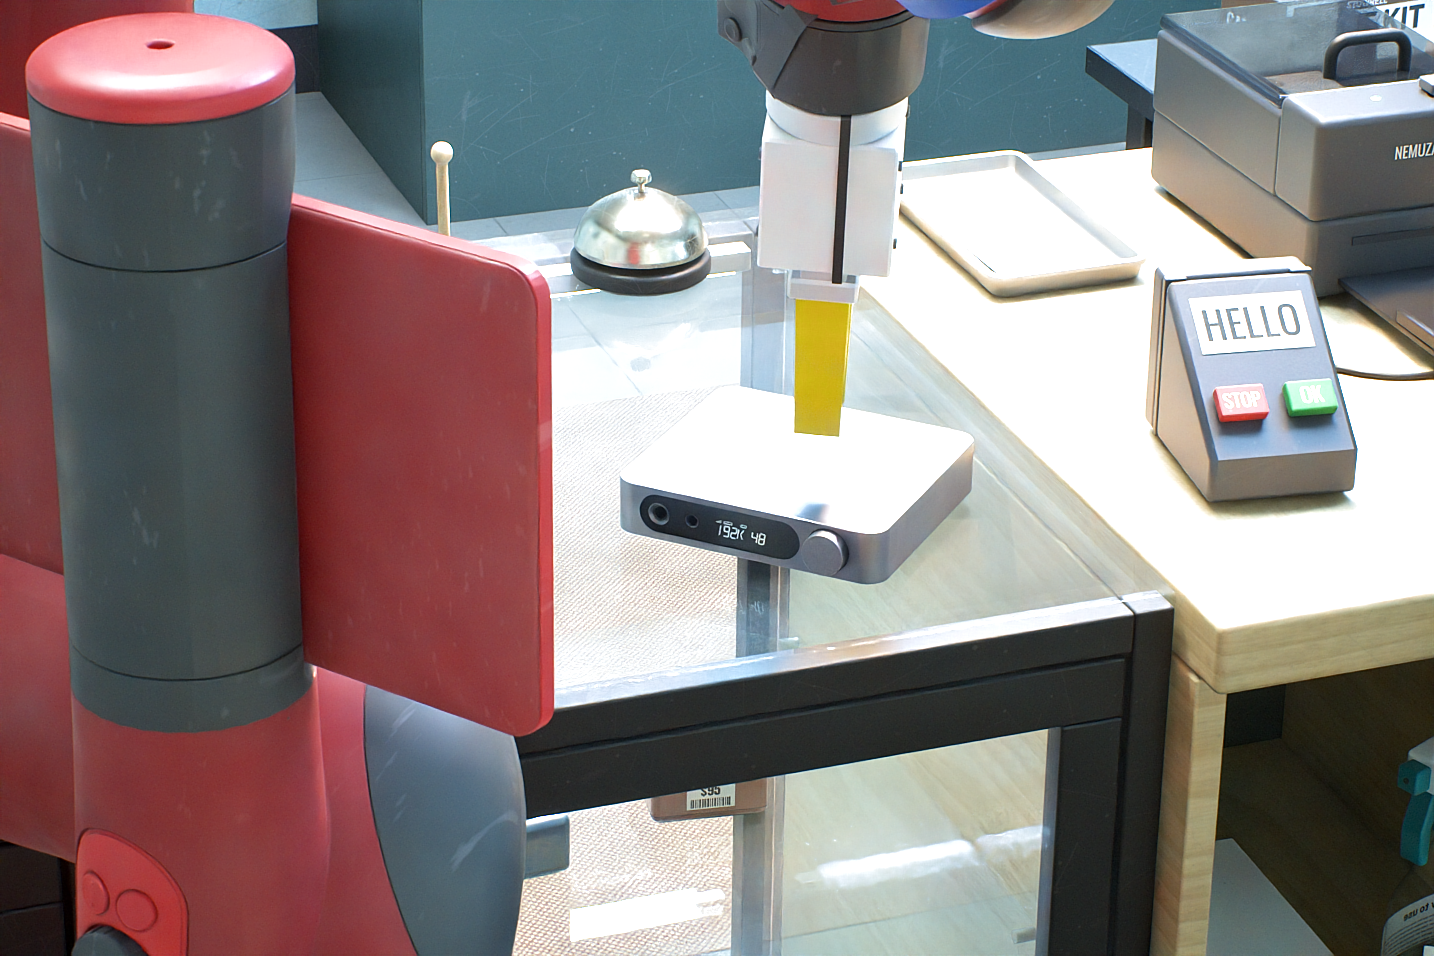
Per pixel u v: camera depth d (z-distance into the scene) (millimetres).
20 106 1348
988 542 2092
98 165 1127
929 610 2192
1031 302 2194
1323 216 2170
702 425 1948
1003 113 5097
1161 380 1999
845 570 1851
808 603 2389
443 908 1281
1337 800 2538
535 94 4840
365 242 1155
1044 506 2012
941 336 2147
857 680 1814
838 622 2341
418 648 1202
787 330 2355
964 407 2098
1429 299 2165
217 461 1171
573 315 4603
